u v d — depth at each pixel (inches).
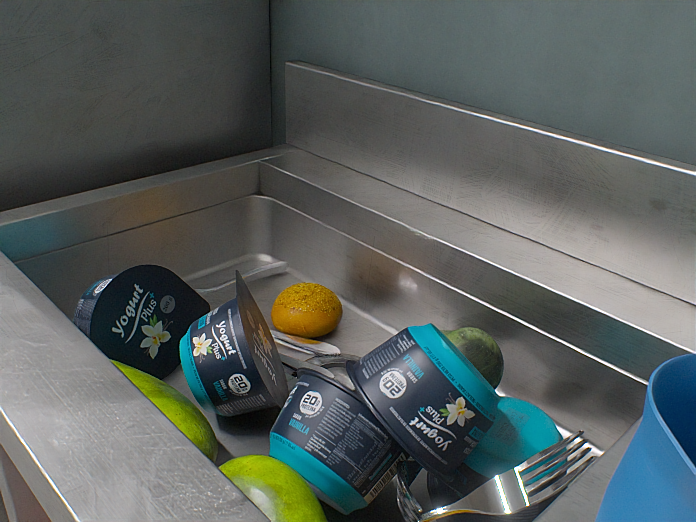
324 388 17.43
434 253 23.86
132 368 20.27
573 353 20.71
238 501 12.83
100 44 26.68
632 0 19.45
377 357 16.96
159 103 29.37
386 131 27.25
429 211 25.68
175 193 27.88
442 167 25.61
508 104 23.56
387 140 27.35
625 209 20.66
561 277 21.29
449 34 24.53
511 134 22.90
